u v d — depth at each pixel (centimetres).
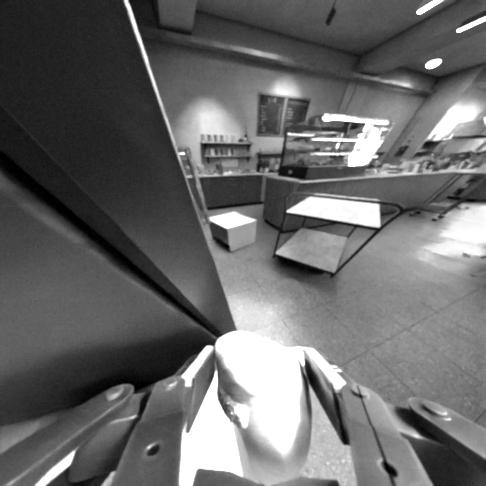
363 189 202.8
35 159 5.1
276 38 209.3
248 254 176.2
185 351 36.9
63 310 10.3
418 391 71.5
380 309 110.3
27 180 5.4
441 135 463.1
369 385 73.6
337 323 101.3
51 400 28.9
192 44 183.3
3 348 11.3
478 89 382.3
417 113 369.7
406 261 160.7
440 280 135.4
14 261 6.7
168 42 179.7
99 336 15.1
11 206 5.2
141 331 17.8
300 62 223.9
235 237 165.6
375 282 134.2
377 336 93.7
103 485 13.0
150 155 5.4
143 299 12.6
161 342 24.0
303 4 168.3
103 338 15.8
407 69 293.4
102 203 6.1
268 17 183.2
